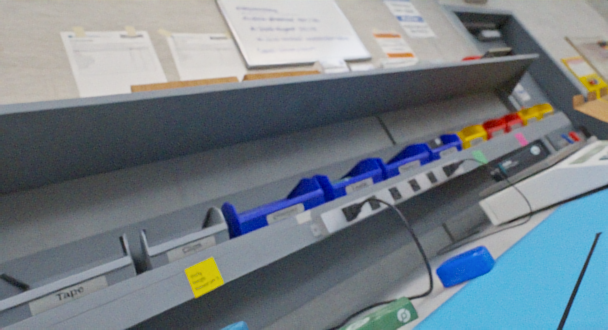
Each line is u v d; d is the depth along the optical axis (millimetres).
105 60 874
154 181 771
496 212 872
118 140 649
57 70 806
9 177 599
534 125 1329
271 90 749
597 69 2749
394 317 473
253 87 705
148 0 1048
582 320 253
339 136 1102
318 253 849
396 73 983
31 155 574
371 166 872
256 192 862
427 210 1093
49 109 504
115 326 457
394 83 1044
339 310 802
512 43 2601
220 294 704
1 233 607
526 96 2288
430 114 1396
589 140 1221
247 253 585
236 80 759
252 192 858
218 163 865
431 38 1768
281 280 774
